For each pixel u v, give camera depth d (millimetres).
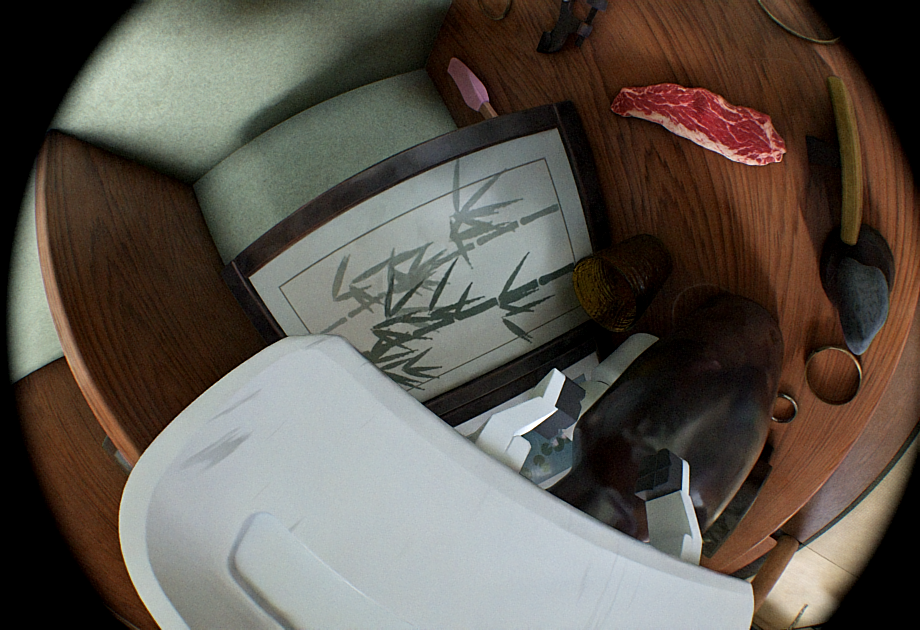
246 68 136
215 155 232
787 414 123
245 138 253
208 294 236
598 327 304
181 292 182
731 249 141
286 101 242
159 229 156
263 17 86
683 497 63
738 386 95
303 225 187
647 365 144
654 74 111
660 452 82
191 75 85
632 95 134
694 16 50
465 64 261
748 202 110
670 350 138
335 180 343
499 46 200
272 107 234
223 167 260
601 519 100
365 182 186
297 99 253
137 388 89
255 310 203
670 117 121
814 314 85
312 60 194
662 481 70
